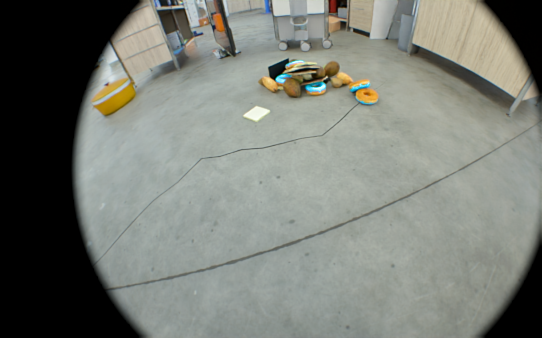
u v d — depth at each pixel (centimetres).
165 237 36.9
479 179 44.2
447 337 22.2
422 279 29.9
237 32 226.5
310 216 40.4
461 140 55.4
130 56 99.3
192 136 62.0
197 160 53.5
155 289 28.9
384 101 71.8
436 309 25.9
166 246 35.5
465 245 33.0
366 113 65.9
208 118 69.2
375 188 44.5
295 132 59.8
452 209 39.1
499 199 39.3
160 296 28.1
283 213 41.1
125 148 61.3
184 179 48.6
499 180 43.4
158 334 23.1
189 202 43.5
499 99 79.5
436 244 34.1
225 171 50.0
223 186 46.6
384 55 116.4
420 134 57.6
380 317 26.5
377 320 26.2
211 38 222.0
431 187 43.7
